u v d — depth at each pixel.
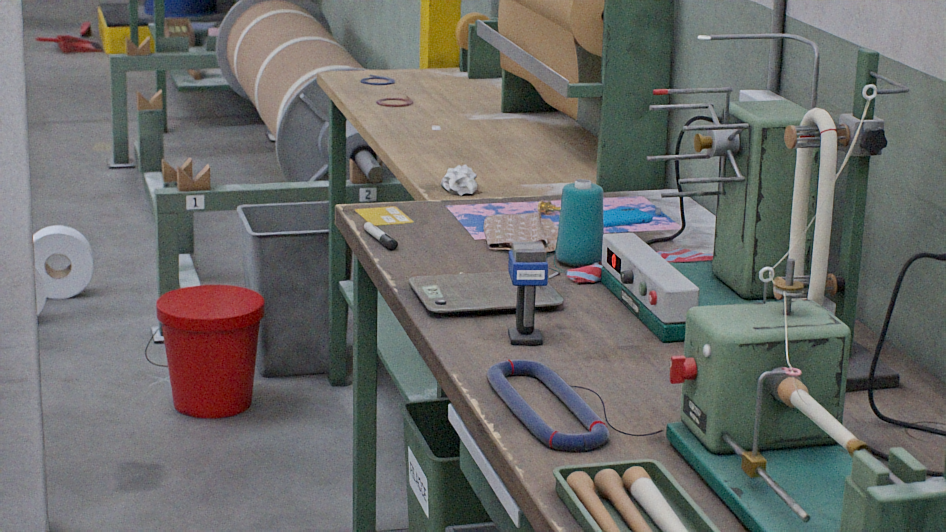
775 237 2.795
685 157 2.867
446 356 2.636
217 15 9.521
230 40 6.757
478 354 2.647
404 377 4.157
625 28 3.514
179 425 4.622
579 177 3.716
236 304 4.660
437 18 4.773
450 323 2.775
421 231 3.245
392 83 4.560
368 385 3.455
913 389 2.553
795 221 2.572
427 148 3.921
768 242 2.795
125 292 5.627
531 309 2.656
